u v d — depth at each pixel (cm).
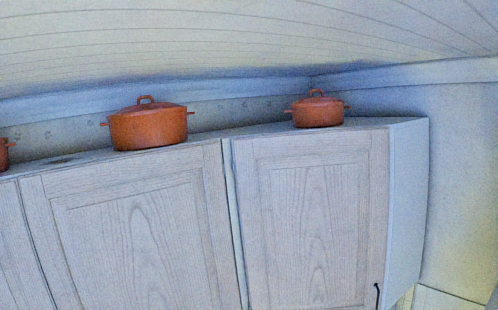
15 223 57.3
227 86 122.1
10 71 43.9
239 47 61.2
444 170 101.5
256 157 90.6
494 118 81.8
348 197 90.3
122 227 73.6
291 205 92.3
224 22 41.2
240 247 97.1
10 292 56.1
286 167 90.6
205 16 37.3
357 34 54.2
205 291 89.4
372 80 120.1
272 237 95.0
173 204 81.5
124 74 76.4
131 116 76.8
